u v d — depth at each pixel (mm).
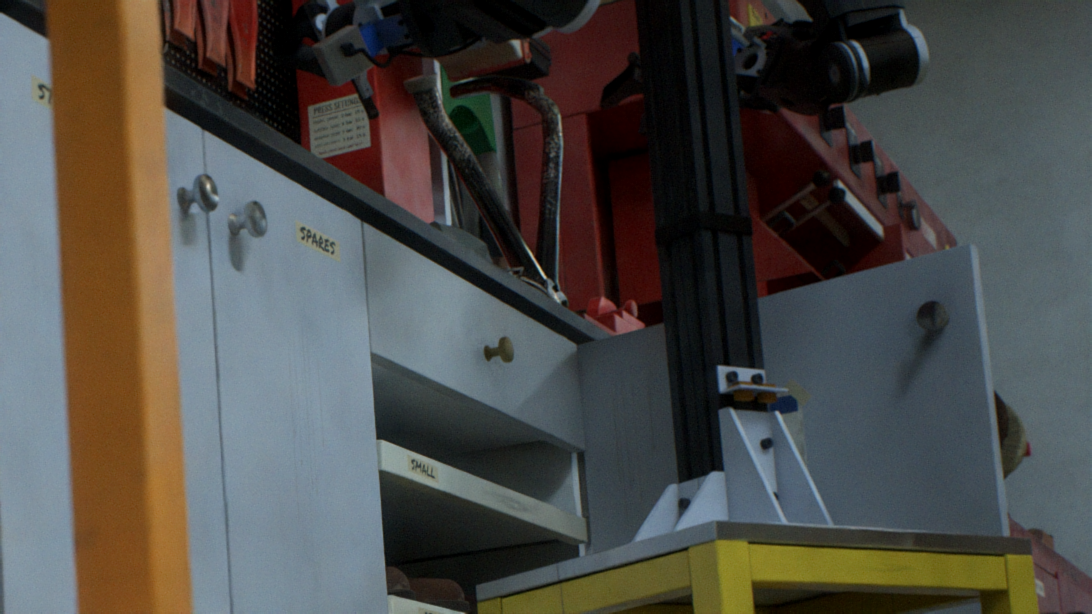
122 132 772
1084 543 5708
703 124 2003
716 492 1930
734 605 1726
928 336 2192
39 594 1456
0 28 1500
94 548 759
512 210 3747
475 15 1922
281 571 1767
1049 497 5763
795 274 3653
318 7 2144
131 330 762
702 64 2005
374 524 1935
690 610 2082
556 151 2764
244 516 1723
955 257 2178
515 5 1907
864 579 1802
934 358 2186
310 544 1819
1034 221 5851
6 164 1485
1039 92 5877
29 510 1458
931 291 2193
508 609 1961
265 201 1825
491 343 2240
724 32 2025
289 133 2938
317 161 1915
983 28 5968
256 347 1777
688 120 1990
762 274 3681
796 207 4202
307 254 1883
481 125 3308
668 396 2391
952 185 5969
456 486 2127
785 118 3723
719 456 1945
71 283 774
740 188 2003
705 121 1998
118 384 762
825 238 4405
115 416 761
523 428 2323
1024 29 5913
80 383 768
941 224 4907
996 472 2135
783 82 2193
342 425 1902
